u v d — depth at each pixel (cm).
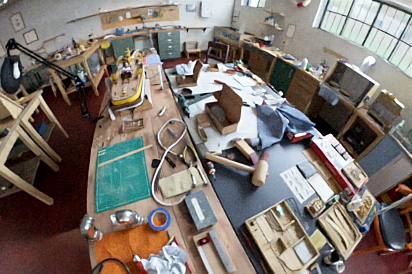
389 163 114.8
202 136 77.9
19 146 91.1
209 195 58.3
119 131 73.6
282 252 47.3
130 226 45.1
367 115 130.0
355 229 52.5
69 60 148.8
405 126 114.3
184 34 351.1
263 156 75.7
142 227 45.8
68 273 64.0
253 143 80.4
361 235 50.1
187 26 326.7
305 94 197.2
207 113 92.3
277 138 85.9
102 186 52.0
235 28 363.2
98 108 199.7
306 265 42.9
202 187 60.1
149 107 88.0
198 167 65.6
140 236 43.6
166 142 72.9
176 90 110.4
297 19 203.5
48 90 232.7
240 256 44.4
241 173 69.2
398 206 107.3
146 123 80.1
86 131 165.1
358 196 66.6
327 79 166.6
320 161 79.9
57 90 232.9
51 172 115.8
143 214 49.0
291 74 207.4
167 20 299.2
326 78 163.8
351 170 71.4
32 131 84.7
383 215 90.0
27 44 136.5
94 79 219.5
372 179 137.5
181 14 303.2
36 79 199.3
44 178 108.4
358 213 58.7
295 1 187.1
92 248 36.1
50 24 149.2
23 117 72.5
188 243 45.3
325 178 72.3
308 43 208.2
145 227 46.0
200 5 301.9
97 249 36.4
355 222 56.3
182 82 119.7
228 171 69.1
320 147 80.6
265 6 248.5
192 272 38.7
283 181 68.9
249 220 54.1
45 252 65.4
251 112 102.1
